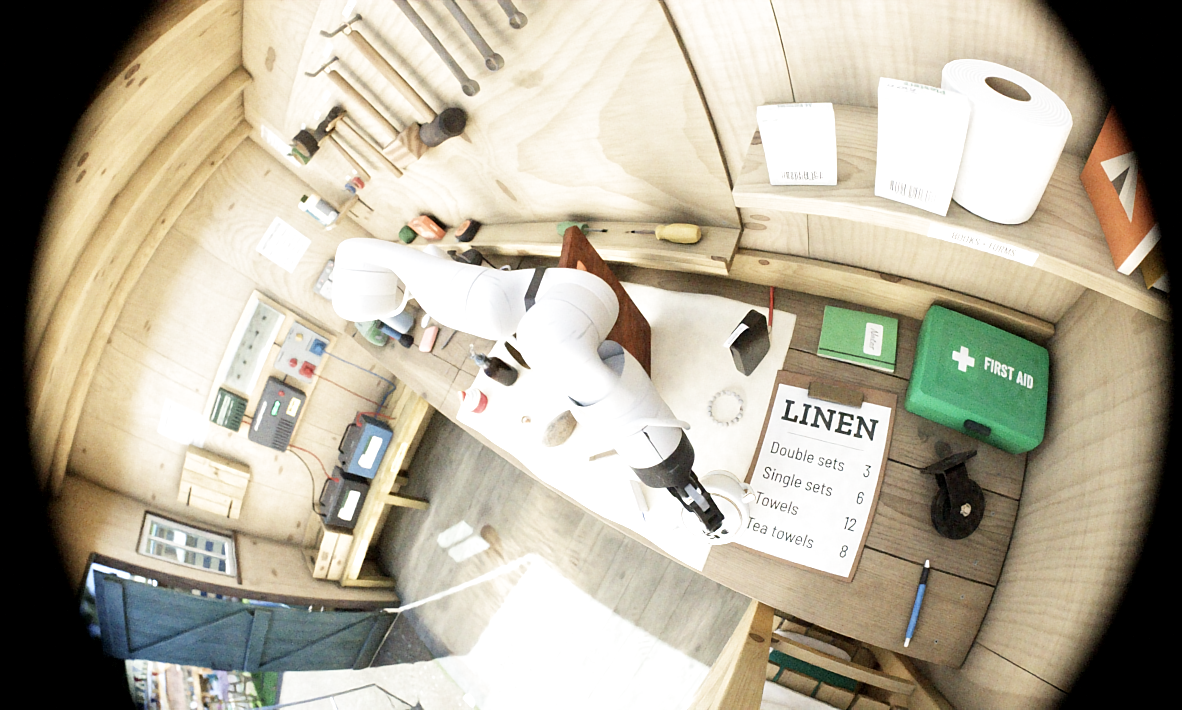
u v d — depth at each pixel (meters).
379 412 2.075
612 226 0.740
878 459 0.452
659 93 0.394
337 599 1.506
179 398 1.028
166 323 0.919
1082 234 0.103
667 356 0.728
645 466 0.368
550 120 0.524
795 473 0.515
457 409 0.975
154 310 0.847
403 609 1.854
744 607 1.114
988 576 0.269
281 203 1.306
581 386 0.309
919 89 0.131
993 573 0.266
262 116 0.796
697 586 1.238
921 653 0.278
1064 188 0.117
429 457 2.301
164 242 0.819
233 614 0.924
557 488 0.718
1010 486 0.302
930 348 0.403
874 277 0.488
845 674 0.348
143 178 0.384
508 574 1.647
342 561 1.661
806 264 0.562
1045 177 0.101
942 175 0.164
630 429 0.331
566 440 0.759
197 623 0.744
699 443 0.622
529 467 0.774
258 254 1.285
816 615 0.401
